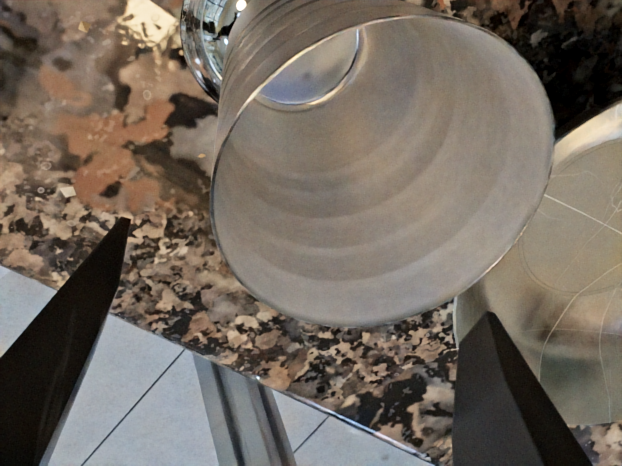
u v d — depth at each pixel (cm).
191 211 22.5
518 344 26.1
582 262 26.0
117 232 13.9
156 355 142.4
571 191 24.5
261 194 17.8
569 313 26.7
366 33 19.6
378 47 19.5
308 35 13.8
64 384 11.4
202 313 24.3
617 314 27.1
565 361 26.8
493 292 25.2
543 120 15.4
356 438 164.3
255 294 15.6
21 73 19.6
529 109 15.6
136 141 21.1
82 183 21.4
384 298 17.0
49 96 20.0
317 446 162.8
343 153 19.4
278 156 19.1
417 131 18.5
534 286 26.0
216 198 15.1
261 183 18.1
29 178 21.0
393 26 18.4
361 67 20.0
